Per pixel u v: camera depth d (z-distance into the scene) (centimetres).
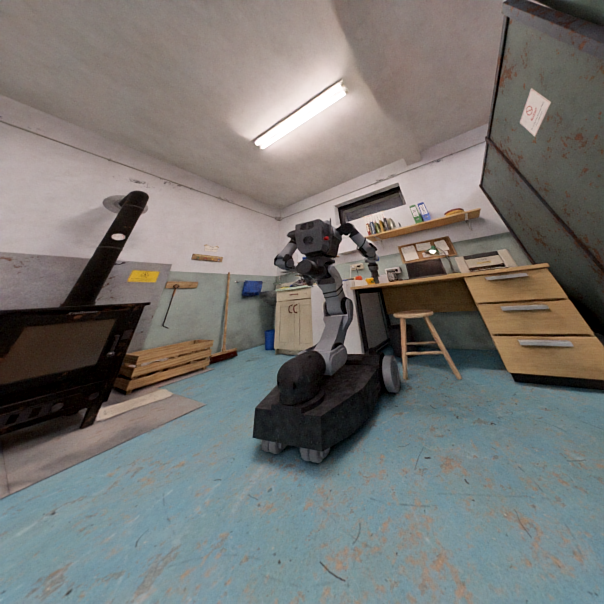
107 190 179.5
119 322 109.8
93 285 123.6
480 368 115.7
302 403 67.7
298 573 36.0
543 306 95.4
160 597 34.6
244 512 47.5
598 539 36.6
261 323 254.8
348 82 164.7
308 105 177.9
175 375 148.0
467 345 154.0
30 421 80.6
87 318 101.4
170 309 184.4
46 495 57.6
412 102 187.6
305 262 106.2
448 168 223.7
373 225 221.8
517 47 74.3
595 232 77.7
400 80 167.0
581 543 36.3
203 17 120.3
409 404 86.0
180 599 34.1
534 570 33.5
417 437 66.3
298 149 232.0
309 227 122.3
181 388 129.2
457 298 164.7
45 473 65.8
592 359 83.8
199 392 120.1
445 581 33.2
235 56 140.5
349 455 61.5
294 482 54.1
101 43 127.3
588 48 50.2
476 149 215.1
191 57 138.7
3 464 72.2
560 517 40.5
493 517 41.7
